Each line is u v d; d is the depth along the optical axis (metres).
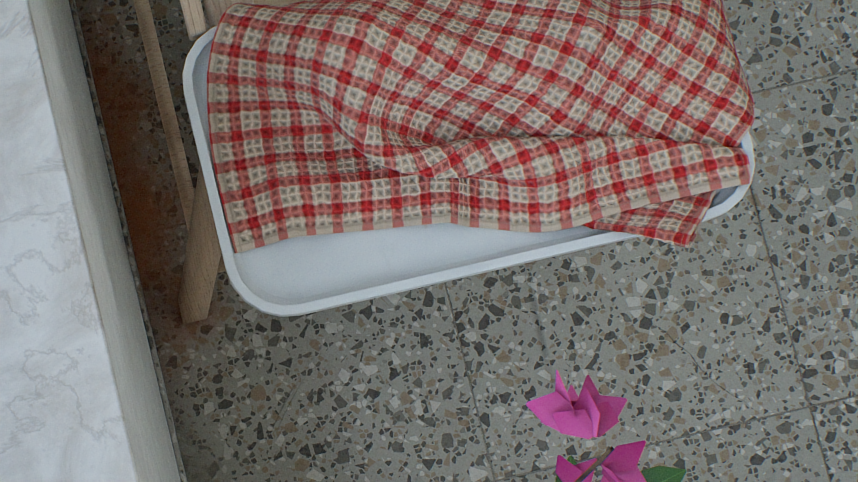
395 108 1.419
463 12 1.424
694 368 2.196
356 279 1.444
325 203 1.434
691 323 2.202
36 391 1.086
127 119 2.227
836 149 2.227
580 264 2.210
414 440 2.185
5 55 1.109
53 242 1.096
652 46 1.415
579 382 2.194
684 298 2.206
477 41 1.400
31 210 1.098
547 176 1.424
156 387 2.023
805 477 2.182
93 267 1.233
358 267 1.446
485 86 1.408
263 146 1.451
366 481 2.179
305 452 2.183
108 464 1.081
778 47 2.241
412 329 2.200
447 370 2.195
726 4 2.247
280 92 1.435
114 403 1.085
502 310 2.203
